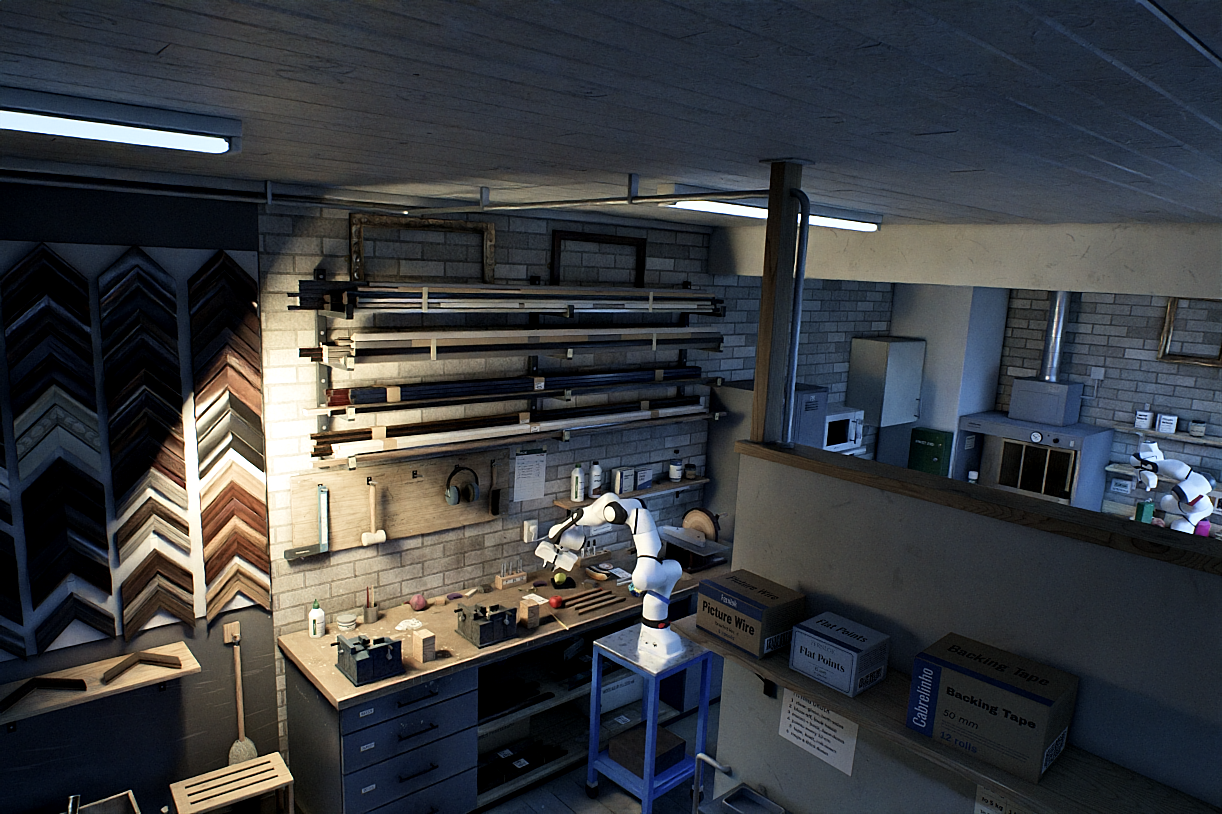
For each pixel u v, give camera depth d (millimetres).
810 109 1315
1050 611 1498
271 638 3364
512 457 4036
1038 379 5823
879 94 1181
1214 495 5231
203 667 3196
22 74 1291
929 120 1358
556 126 1574
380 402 3319
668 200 2203
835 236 4068
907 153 1709
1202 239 2911
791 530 1939
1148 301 5415
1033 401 5726
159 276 2826
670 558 4472
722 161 1960
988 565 1581
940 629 1670
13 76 1305
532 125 1578
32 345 2615
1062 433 5349
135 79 1296
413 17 918
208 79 1279
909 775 1734
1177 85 1043
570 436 4263
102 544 2842
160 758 3144
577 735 4057
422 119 1569
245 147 2075
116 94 1424
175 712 3152
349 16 917
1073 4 768
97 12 935
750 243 4479
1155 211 2599
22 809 2853
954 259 3616
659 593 3531
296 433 3287
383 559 3653
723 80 1149
